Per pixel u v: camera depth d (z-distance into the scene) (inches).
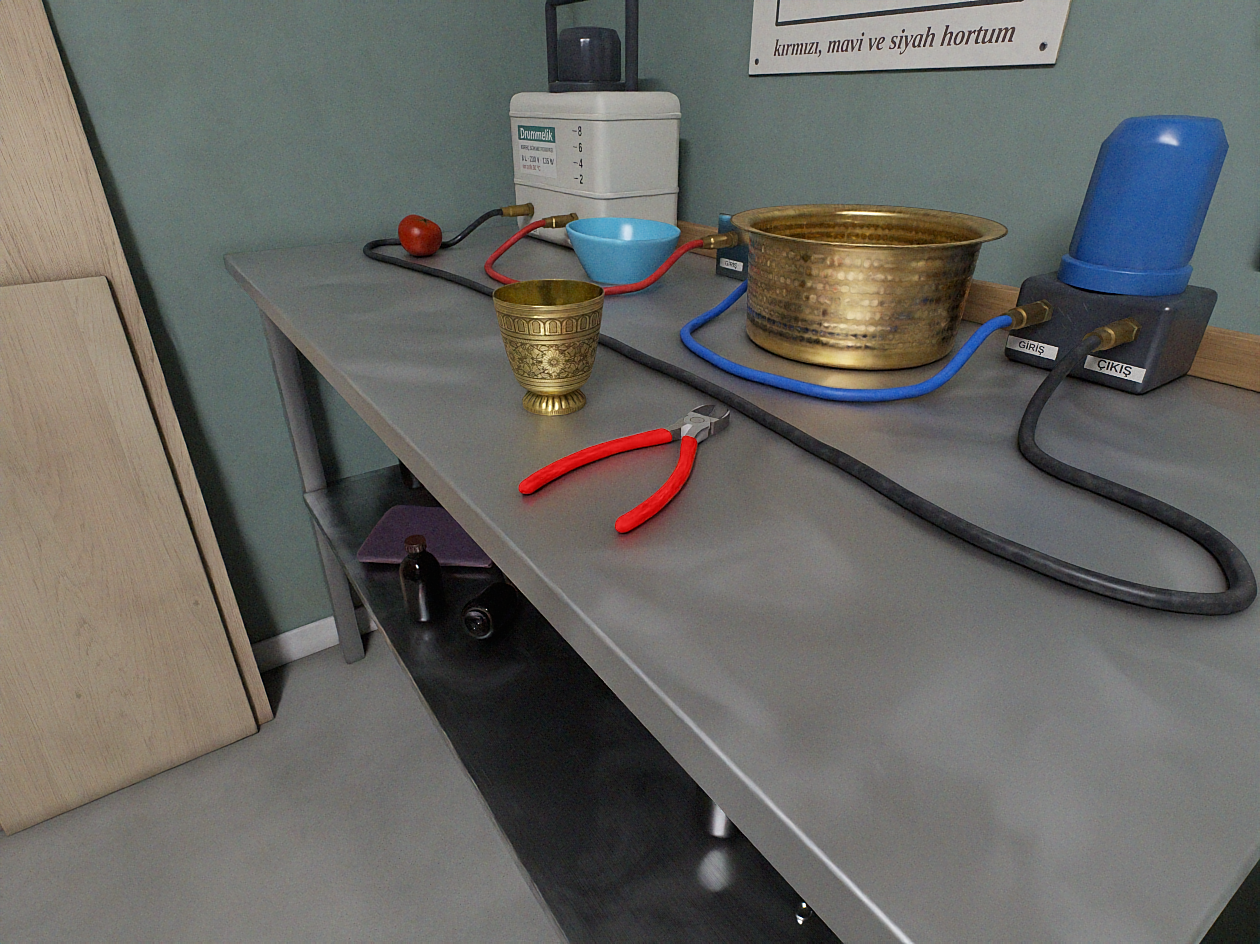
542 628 36.79
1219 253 24.45
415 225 41.18
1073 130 27.05
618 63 41.56
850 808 9.59
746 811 10.14
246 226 44.23
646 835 26.49
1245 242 23.82
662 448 19.40
